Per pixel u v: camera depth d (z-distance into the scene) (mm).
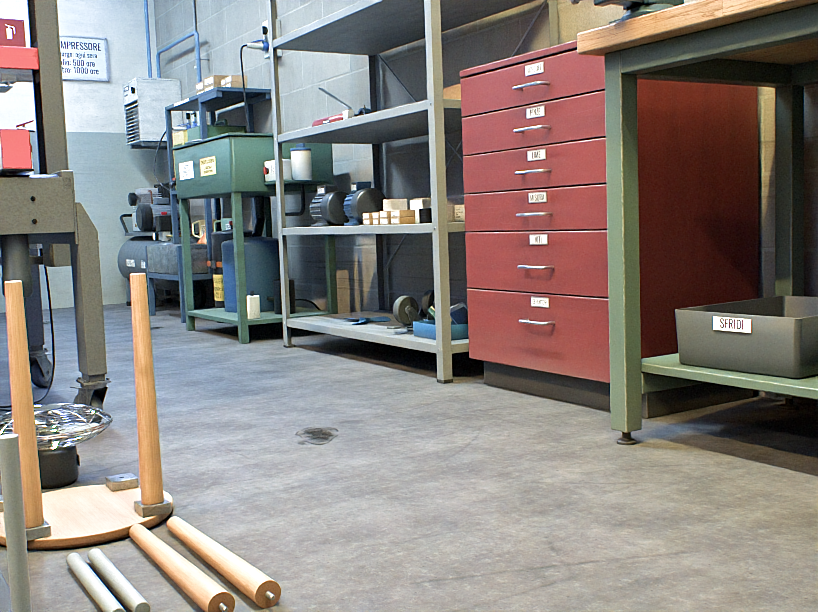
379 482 1859
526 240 2604
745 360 1897
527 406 2545
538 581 1327
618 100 2005
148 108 6222
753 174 2478
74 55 6411
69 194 2340
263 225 4706
